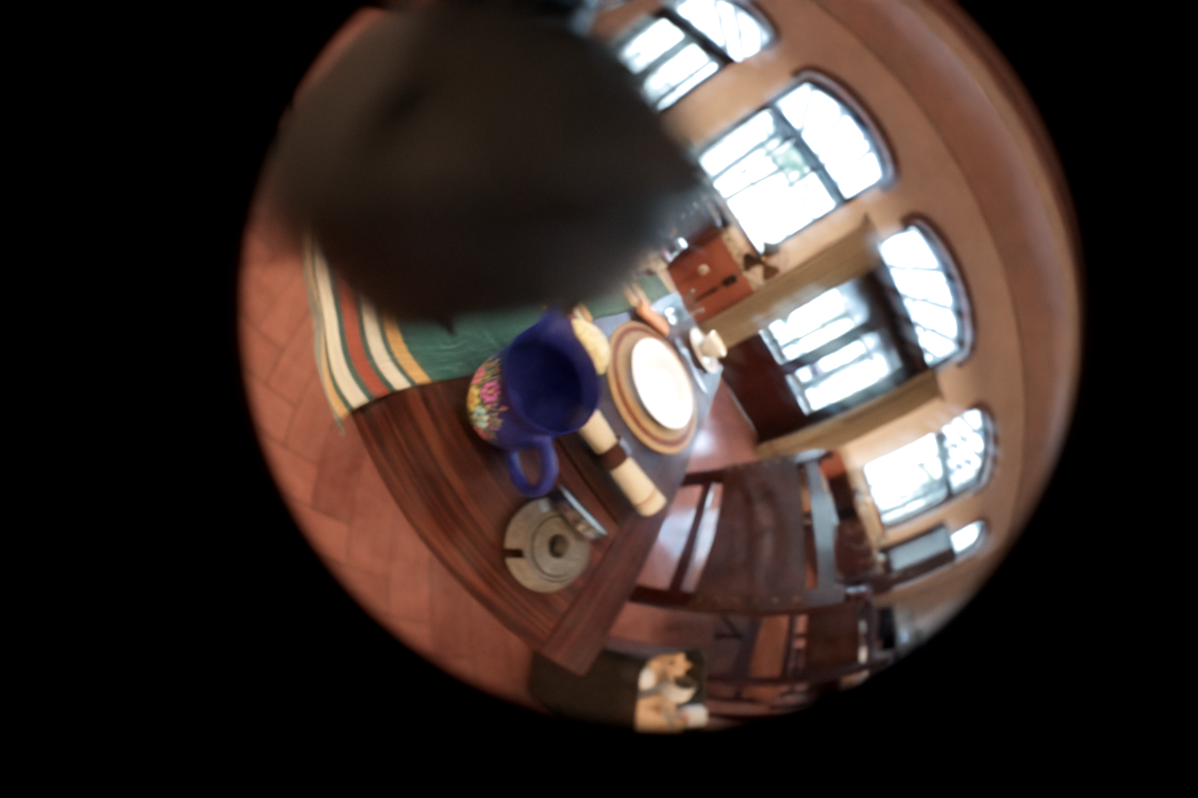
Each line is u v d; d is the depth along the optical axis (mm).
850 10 1401
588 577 206
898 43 1258
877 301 2179
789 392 2838
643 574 902
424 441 169
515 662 323
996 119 830
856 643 337
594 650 144
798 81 2075
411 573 334
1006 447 1544
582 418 210
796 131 2242
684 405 539
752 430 3046
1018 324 1459
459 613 348
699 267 2758
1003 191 1144
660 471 396
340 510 279
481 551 151
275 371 262
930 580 1958
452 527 146
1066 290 691
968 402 1824
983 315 1684
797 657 807
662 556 1042
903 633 1445
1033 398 1266
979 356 1739
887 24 1182
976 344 1717
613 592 211
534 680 284
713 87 2345
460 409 212
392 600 231
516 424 170
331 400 118
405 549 368
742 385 3036
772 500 555
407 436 158
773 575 351
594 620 172
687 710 210
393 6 864
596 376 238
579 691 244
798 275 2334
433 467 164
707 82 2352
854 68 1771
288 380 296
